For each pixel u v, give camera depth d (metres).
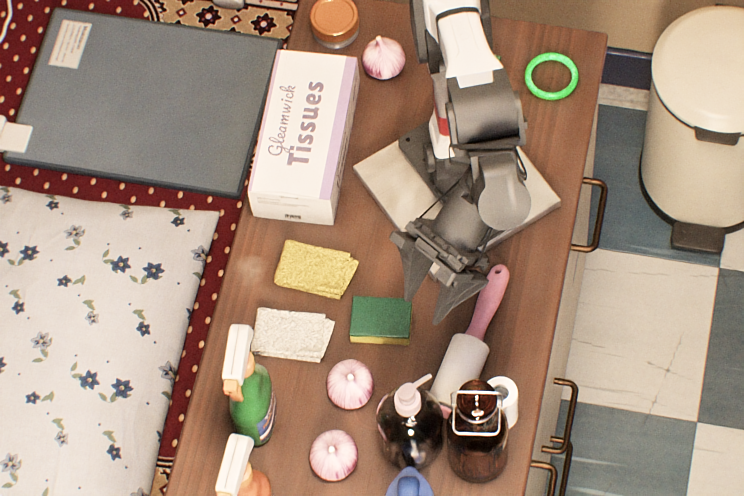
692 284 3.391
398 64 2.710
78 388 2.772
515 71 2.729
